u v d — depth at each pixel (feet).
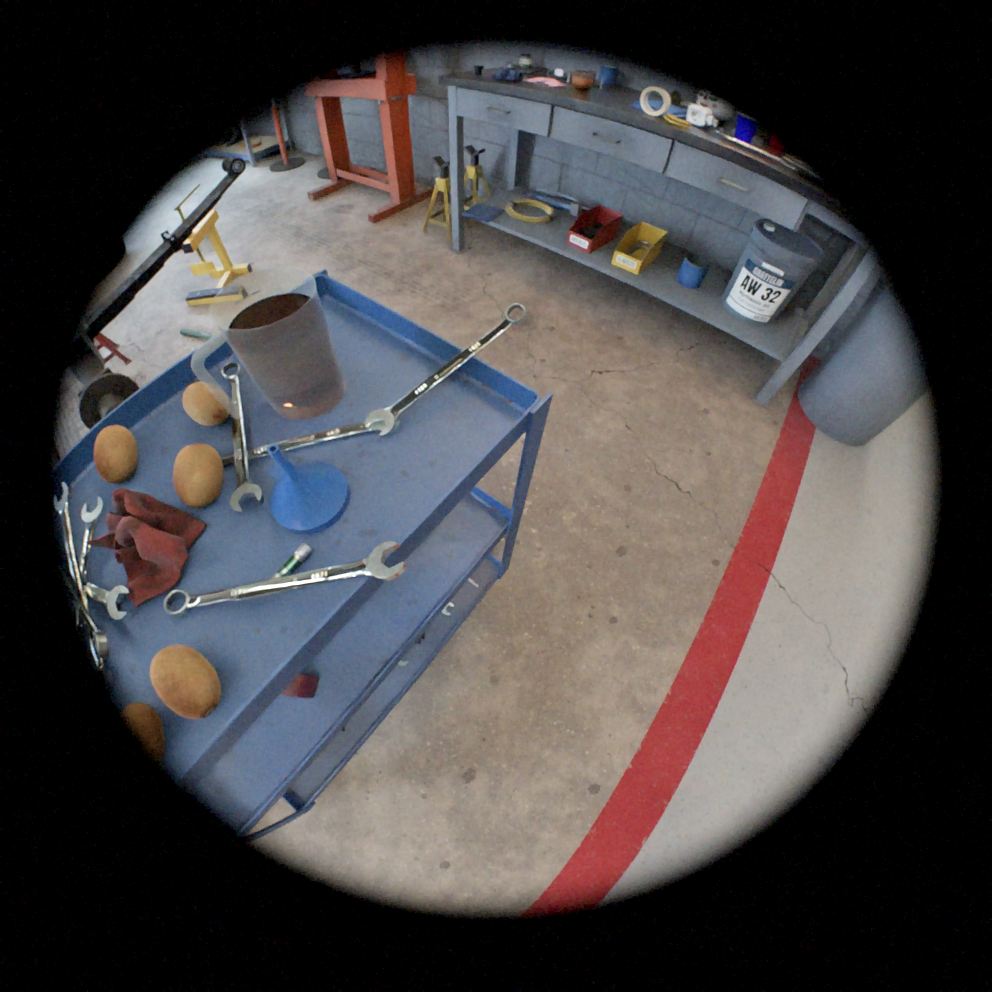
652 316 6.323
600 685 3.489
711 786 3.039
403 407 1.520
